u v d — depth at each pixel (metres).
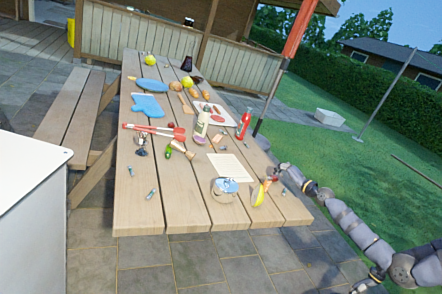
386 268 0.718
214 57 4.404
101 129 2.409
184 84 1.854
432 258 0.644
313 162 3.283
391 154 4.697
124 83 1.605
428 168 4.731
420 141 6.347
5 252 0.539
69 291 1.145
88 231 1.438
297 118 4.897
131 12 3.607
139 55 2.367
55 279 0.852
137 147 1.024
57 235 0.769
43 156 0.631
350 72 8.573
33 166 0.591
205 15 6.133
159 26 3.856
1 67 2.888
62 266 0.880
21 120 2.138
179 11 5.902
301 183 0.957
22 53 3.455
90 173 1.432
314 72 10.021
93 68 3.804
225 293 1.372
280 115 4.706
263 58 4.713
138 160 0.951
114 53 3.862
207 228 0.789
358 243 0.785
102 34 3.671
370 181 3.325
